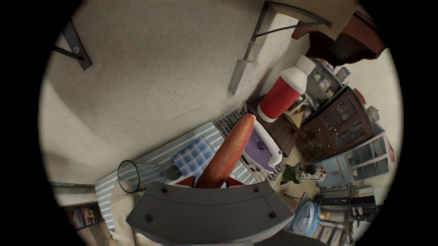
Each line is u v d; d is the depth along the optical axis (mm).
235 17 92
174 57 113
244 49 181
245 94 428
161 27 58
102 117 69
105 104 66
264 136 266
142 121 164
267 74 387
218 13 76
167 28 65
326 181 648
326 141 706
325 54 302
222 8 68
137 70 84
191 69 157
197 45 118
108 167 128
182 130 330
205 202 53
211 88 246
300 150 1361
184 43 102
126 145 163
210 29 101
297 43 260
